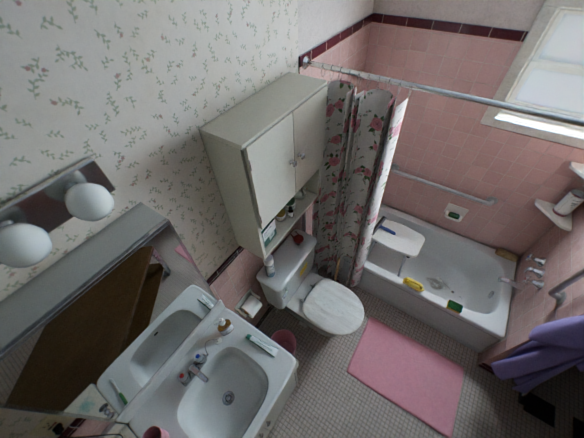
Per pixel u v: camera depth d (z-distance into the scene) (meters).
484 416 1.853
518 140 1.696
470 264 2.411
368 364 2.077
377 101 1.237
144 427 1.222
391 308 2.366
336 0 1.316
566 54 1.457
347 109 1.246
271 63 1.108
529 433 1.787
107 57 0.630
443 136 1.938
